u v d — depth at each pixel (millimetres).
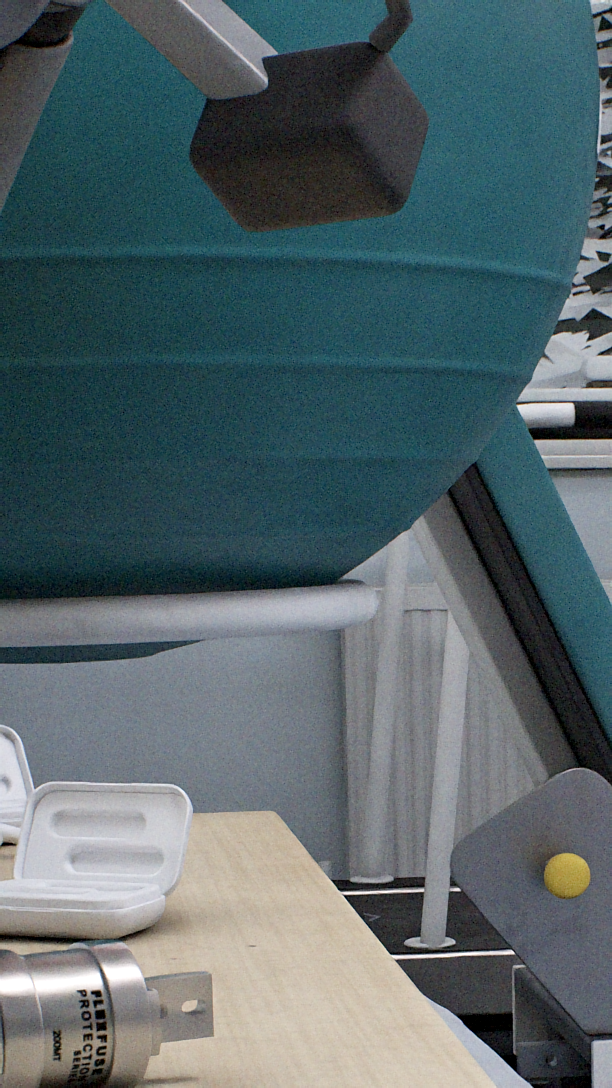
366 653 4785
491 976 3979
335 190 341
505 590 2366
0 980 490
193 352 1113
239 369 1127
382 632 4660
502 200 1182
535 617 2292
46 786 735
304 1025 578
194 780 4855
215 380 1126
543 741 2426
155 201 1076
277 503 1194
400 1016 587
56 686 4792
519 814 2305
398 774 4817
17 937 700
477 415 1261
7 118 397
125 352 1103
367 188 339
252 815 965
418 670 4802
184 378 1119
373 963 654
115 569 1194
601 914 2328
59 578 1193
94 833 732
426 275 1160
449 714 3947
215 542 1199
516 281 1217
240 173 341
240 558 1219
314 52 340
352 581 1348
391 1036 565
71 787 734
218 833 914
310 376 1148
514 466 2263
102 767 4823
